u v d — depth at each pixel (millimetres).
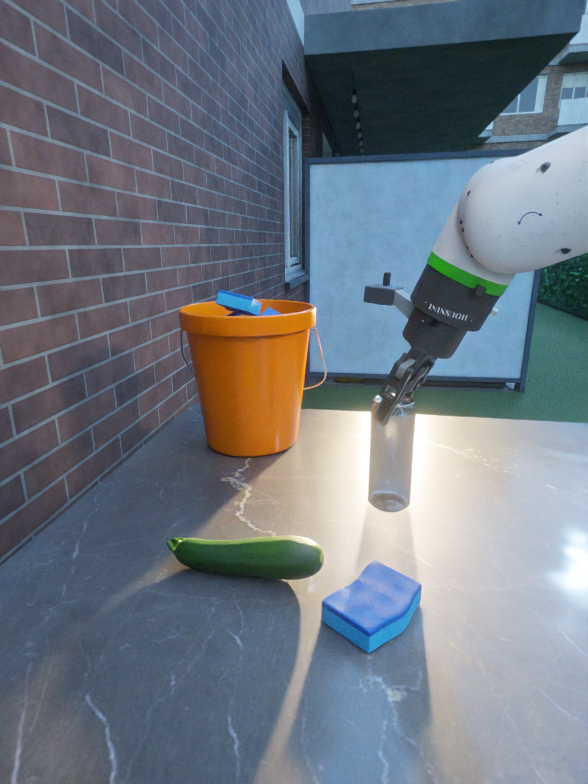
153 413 1378
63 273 961
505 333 4120
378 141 6994
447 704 440
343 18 3654
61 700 448
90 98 1035
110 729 421
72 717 432
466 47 3671
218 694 450
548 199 415
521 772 386
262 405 895
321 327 4353
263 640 509
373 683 460
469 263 570
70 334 989
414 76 4277
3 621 542
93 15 1041
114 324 1154
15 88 827
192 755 399
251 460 925
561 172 411
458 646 501
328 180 4001
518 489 811
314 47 3734
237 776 384
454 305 594
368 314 4255
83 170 1017
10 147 818
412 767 389
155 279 1360
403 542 671
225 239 1977
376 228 4046
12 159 823
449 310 598
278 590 581
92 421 1078
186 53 1528
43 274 905
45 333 915
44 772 390
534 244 432
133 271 1236
